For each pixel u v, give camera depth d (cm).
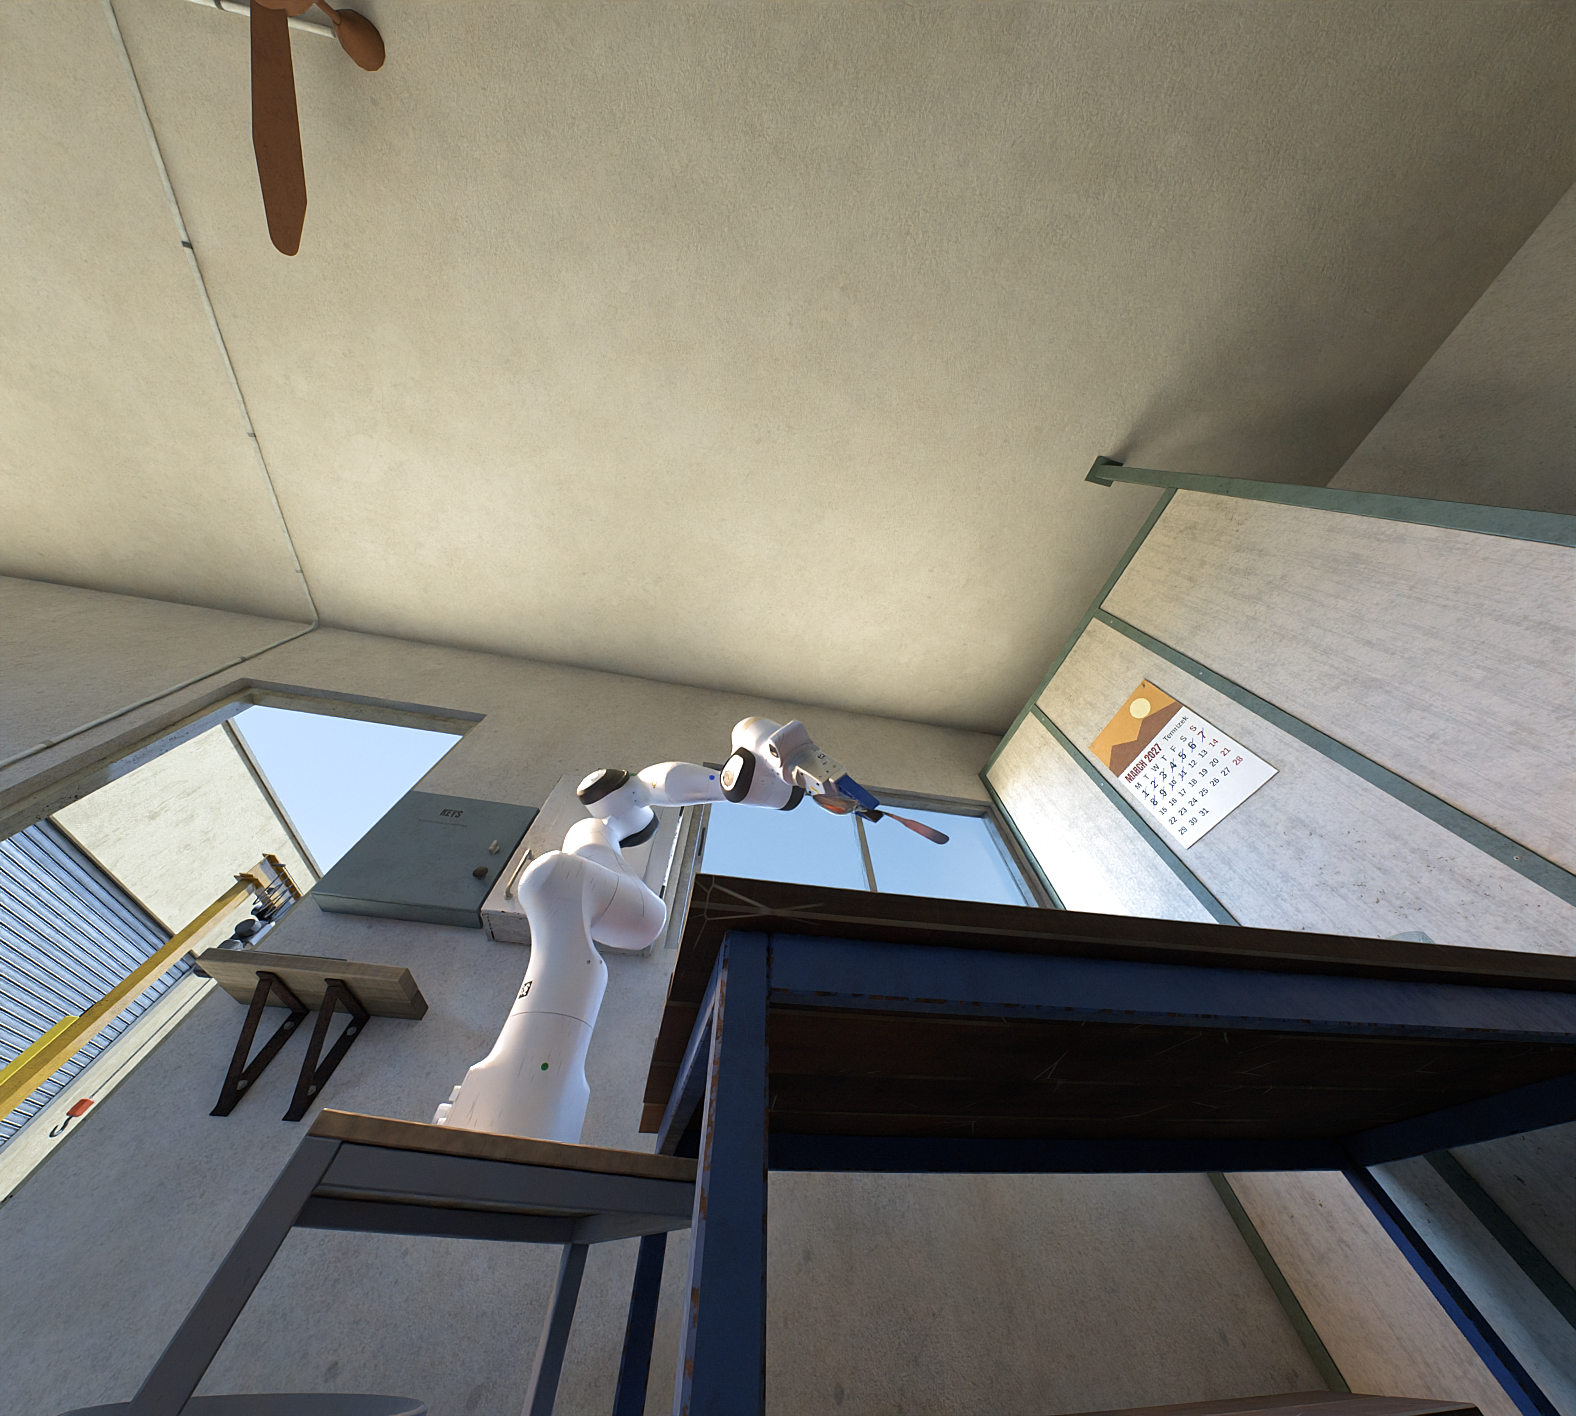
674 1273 71.4
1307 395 161.6
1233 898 104.3
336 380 156.6
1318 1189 80.2
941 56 115.8
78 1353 54.8
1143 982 32.1
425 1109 82.0
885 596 207.6
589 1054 94.7
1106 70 117.1
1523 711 69.4
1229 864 106.7
